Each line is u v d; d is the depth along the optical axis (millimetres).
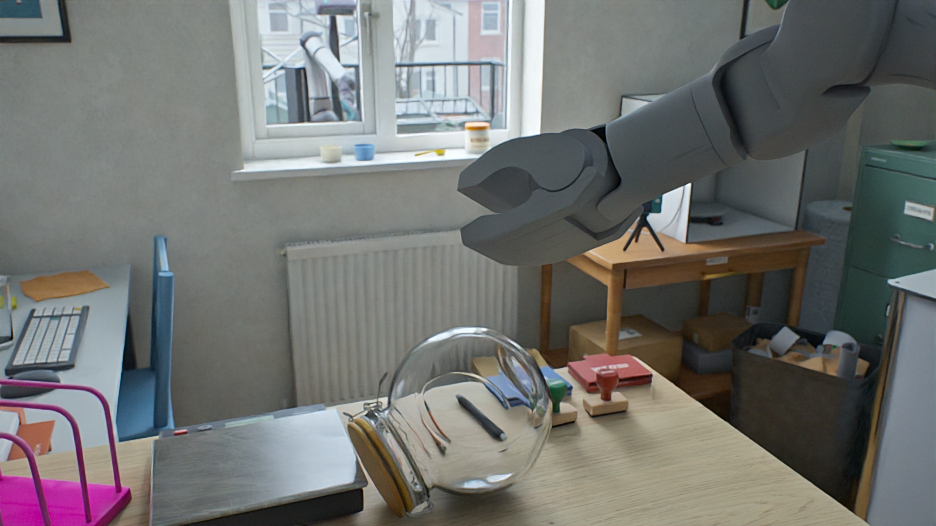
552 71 2647
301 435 972
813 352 2392
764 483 955
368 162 2511
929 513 1749
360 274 2542
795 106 481
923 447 1738
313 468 901
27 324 1832
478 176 612
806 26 452
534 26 2651
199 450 940
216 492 858
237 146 2369
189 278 2434
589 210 568
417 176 2590
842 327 2543
